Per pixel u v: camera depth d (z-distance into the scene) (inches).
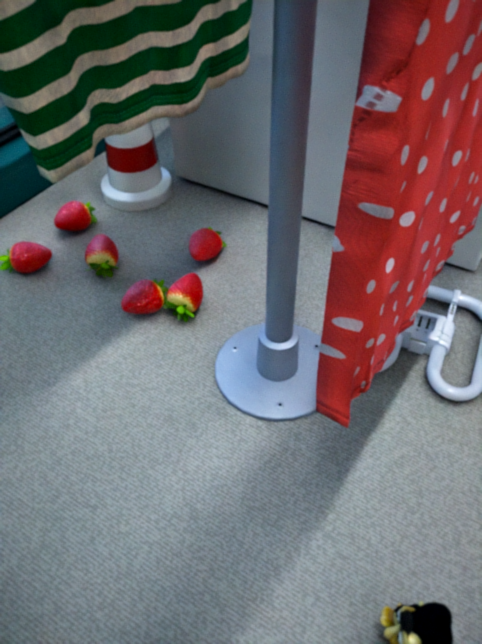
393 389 22.23
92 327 24.50
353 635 16.46
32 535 18.47
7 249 26.58
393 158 8.59
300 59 14.03
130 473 19.91
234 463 20.14
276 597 17.16
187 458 20.29
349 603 17.04
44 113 14.32
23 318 24.87
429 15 7.30
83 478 19.80
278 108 15.00
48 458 20.32
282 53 13.98
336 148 25.85
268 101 26.03
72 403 21.89
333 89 24.18
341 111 24.62
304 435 20.88
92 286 26.19
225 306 25.28
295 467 20.03
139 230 28.89
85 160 16.03
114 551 18.11
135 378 22.66
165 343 23.87
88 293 25.88
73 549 18.16
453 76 8.86
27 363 23.20
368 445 20.59
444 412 21.51
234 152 28.75
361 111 8.39
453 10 7.73
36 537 18.42
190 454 20.39
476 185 15.22
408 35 7.45
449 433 20.90
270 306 20.00
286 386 22.03
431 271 14.49
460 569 17.67
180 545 18.22
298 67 14.15
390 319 12.66
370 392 22.14
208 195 30.86
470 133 11.48
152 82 17.34
